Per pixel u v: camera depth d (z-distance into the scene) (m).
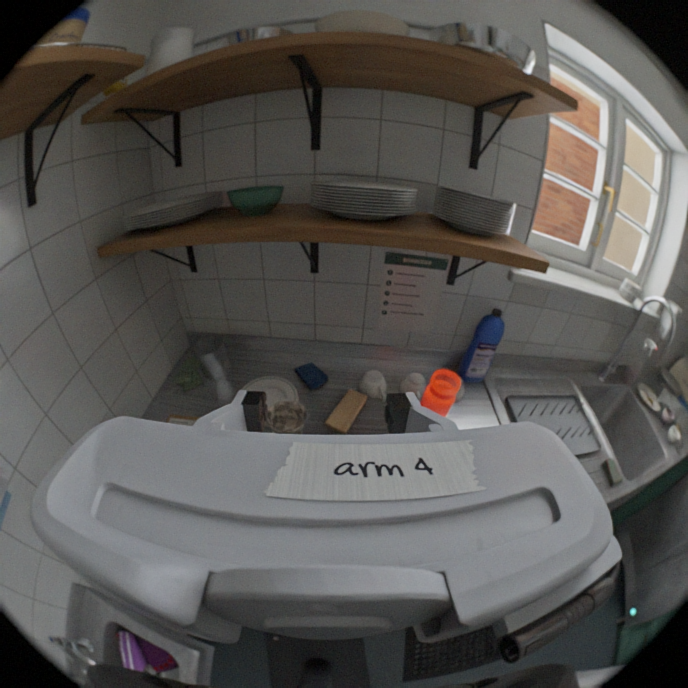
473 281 0.713
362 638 0.699
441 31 0.202
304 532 0.057
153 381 0.722
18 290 0.227
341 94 0.433
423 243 0.399
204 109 0.442
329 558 0.050
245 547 0.051
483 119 0.426
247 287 0.783
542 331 0.792
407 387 0.758
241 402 0.126
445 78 0.282
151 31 0.192
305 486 0.069
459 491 0.066
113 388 0.539
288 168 0.561
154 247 0.421
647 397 0.711
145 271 0.637
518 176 0.502
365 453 0.083
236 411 0.120
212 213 0.547
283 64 0.271
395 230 0.401
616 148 0.397
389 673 0.517
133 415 0.618
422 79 0.312
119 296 0.544
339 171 0.562
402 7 0.233
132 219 0.401
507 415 0.717
